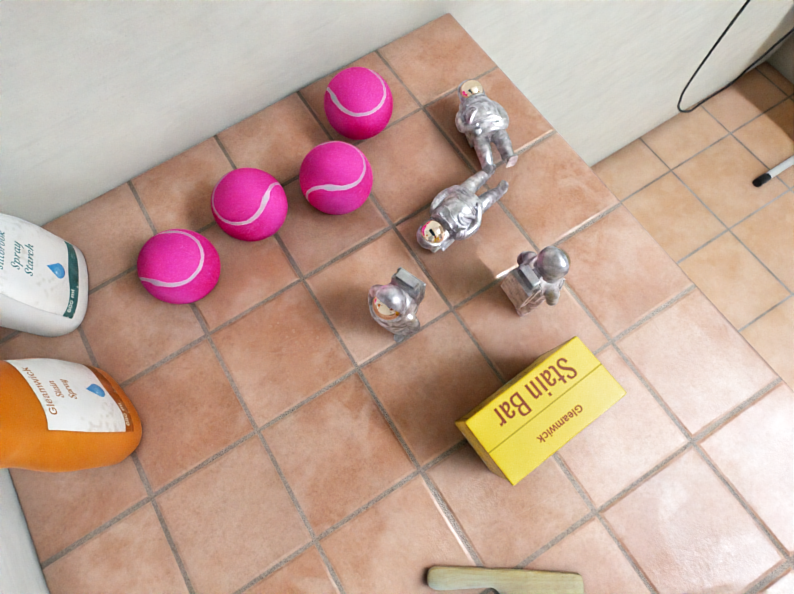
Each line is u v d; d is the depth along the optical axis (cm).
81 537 36.6
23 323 36.6
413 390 39.0
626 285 41.1
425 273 42.1
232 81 43.9
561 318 40.4
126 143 43.2
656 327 39.9
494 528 35.6
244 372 40.0
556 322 40.3
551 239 42.7
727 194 141.0
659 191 142.2
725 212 139.3
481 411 30.1
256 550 35.8
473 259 42.4
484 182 41.8
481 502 36.2
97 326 41.8
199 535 36.3
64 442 30.3
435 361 39.7
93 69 35.9
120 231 44.6
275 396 39.3
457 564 35.0
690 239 137.1
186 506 36.9
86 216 45.3
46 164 40.5
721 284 132.6
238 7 38.1
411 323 34.0
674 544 34.9
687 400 37.9
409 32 51.5
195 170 46.4
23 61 32.8
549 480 36.5
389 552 35.4
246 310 41.7
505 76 48.4
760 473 36.1
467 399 38.6
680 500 35.7
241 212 38.1
